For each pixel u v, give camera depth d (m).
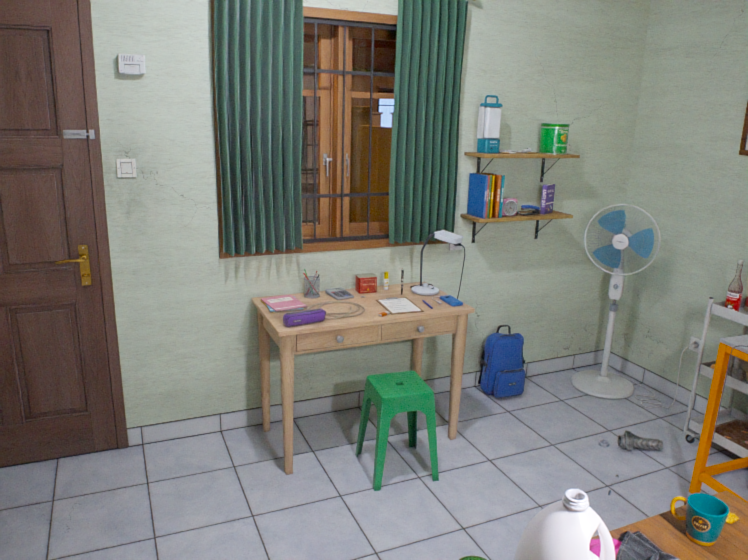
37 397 2.780
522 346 3.666
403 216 3.208
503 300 3.740
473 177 3.347
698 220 3.449
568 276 3.905
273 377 3.247
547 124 3.384
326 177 3.205
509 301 3.761
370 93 3.065
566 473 2.905
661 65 3.584
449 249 3.475
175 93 2.687
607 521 2.555
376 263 3.318
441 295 3.187
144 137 2.683
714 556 1.286
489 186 3.269
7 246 2.570
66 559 2.238
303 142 18.236
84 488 2.673
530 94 3.433
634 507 2.651
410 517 2.559
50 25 2.417
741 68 3.118
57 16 2.419
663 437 3.255
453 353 3.069
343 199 3.175
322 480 2.803
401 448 3.095
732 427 3.163
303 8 2.804
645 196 3.788
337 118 3.054
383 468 2.724
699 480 2.570
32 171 2.542
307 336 2.696
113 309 2.813
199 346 3.037
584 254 3.912
